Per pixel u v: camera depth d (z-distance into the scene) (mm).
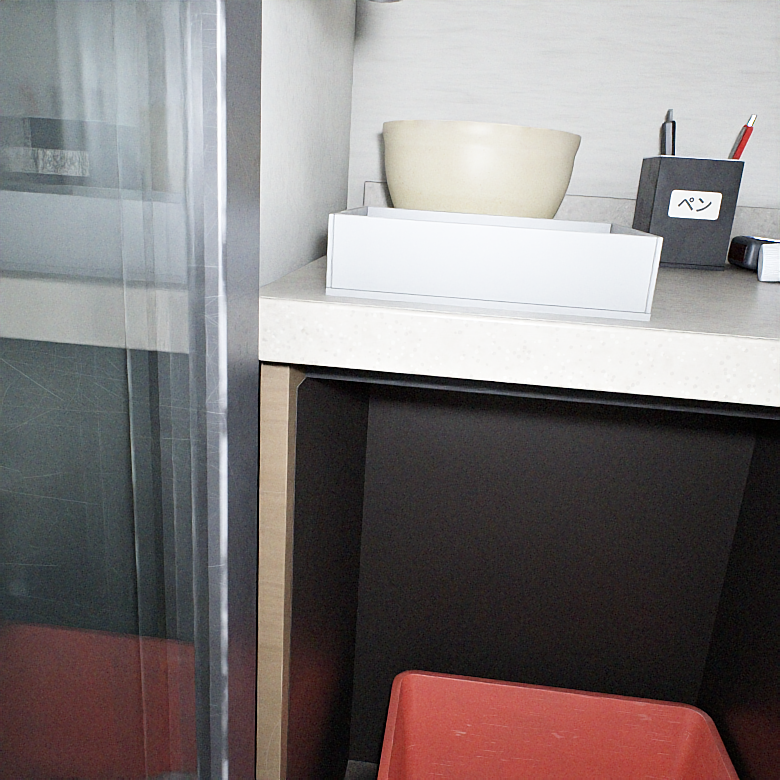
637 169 764
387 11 747
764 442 796
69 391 327
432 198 550
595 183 773
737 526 848
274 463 452
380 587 927
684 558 870
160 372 291
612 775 888
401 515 895
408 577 918
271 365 433
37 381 327
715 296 510
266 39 453
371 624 944
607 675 928
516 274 394
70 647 368
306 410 491
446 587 917
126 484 338
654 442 833
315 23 579
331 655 732
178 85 258
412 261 398
